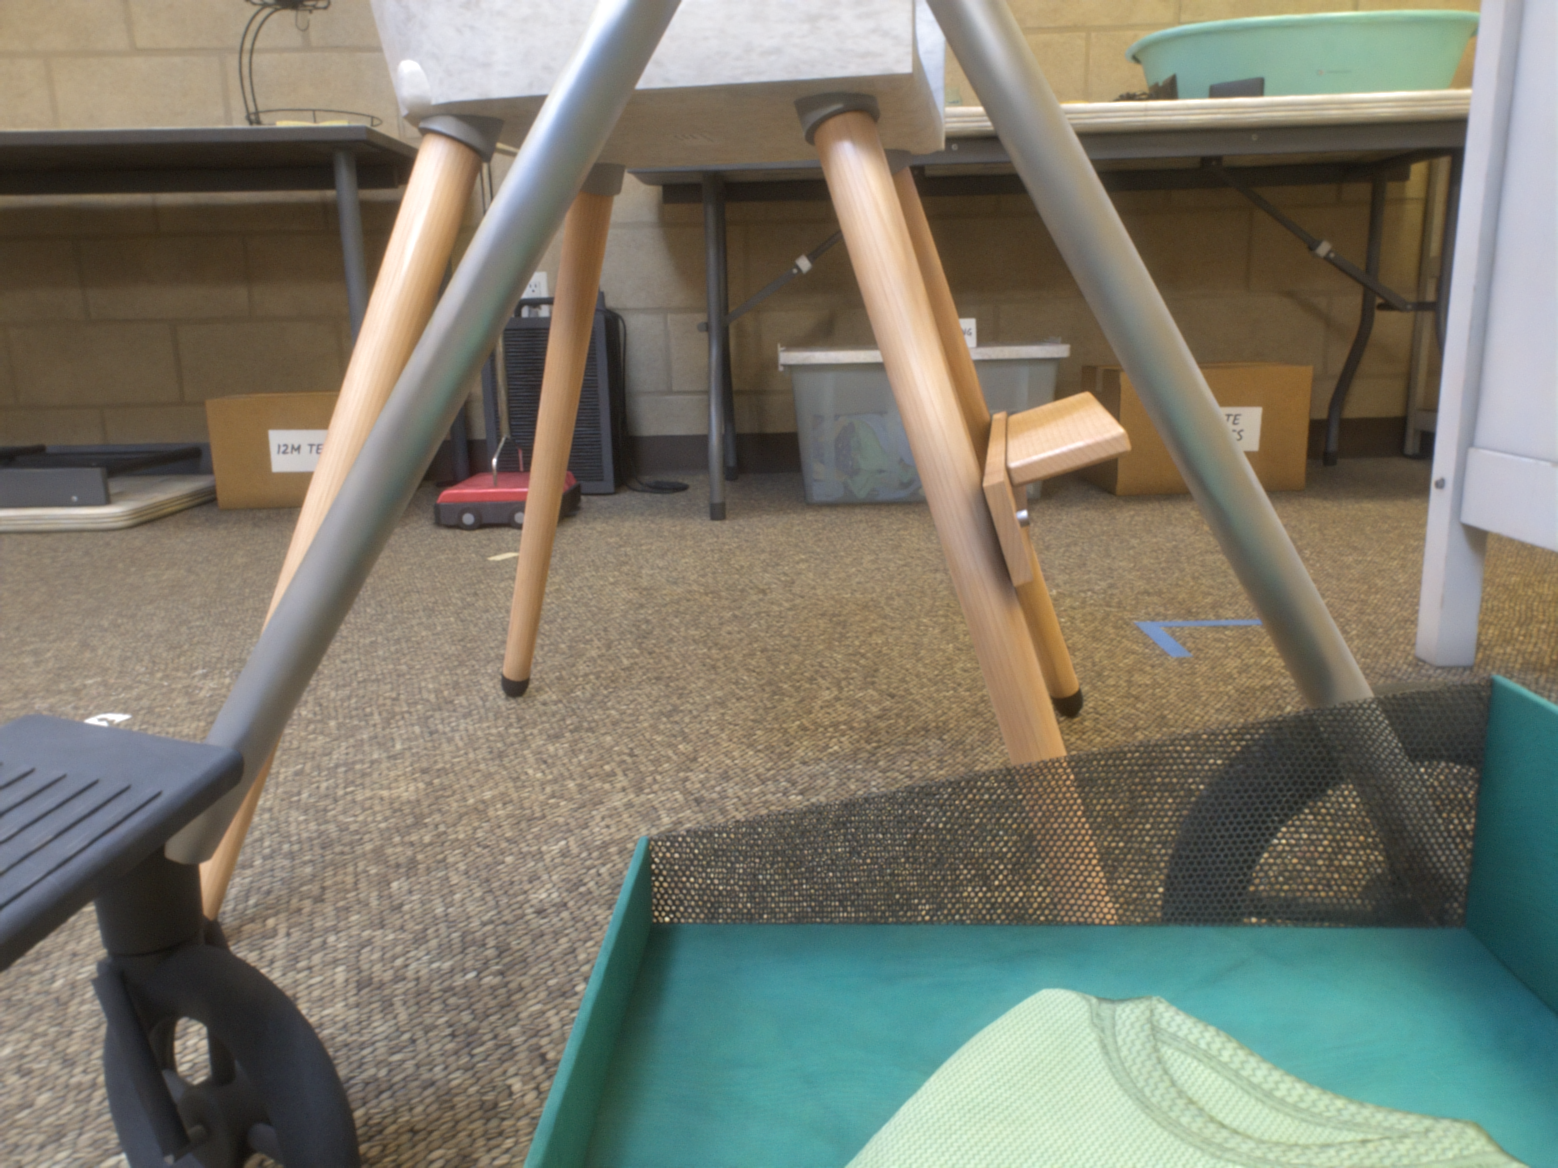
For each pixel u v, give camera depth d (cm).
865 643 148.3
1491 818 42.0
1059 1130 31.0
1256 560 48.4
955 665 138.2
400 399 44.7
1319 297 298.4
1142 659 138.8
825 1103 34.7
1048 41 286.0
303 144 219.9
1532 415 117.4
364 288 229.8
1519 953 40.5
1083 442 72.3
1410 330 300.0
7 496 246.5
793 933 44.1
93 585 193.2
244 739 47.9
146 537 236.0
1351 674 49.3
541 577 122.6
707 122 80.8
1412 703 42.0
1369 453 306.2
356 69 288.4
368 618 167.2
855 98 71.4
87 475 245.4
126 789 42.5
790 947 43.2
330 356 303.0
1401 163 256.7
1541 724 39.0
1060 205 45.8
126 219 296.4
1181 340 47.0
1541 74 115.4
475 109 74.9
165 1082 49.4
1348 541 202.9
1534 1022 38.2
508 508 234.7
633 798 102.5
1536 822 39.4
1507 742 41.0
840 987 40.6
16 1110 64.1
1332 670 49.2
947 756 110.2
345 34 286.8
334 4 285.4
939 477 69.9
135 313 301.1
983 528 69.5
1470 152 124.4
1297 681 50.3
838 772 107.1
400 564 203.8
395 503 46.0
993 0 44.3
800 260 255.6
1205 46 245.9
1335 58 243.1
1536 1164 32.0
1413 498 244.0
